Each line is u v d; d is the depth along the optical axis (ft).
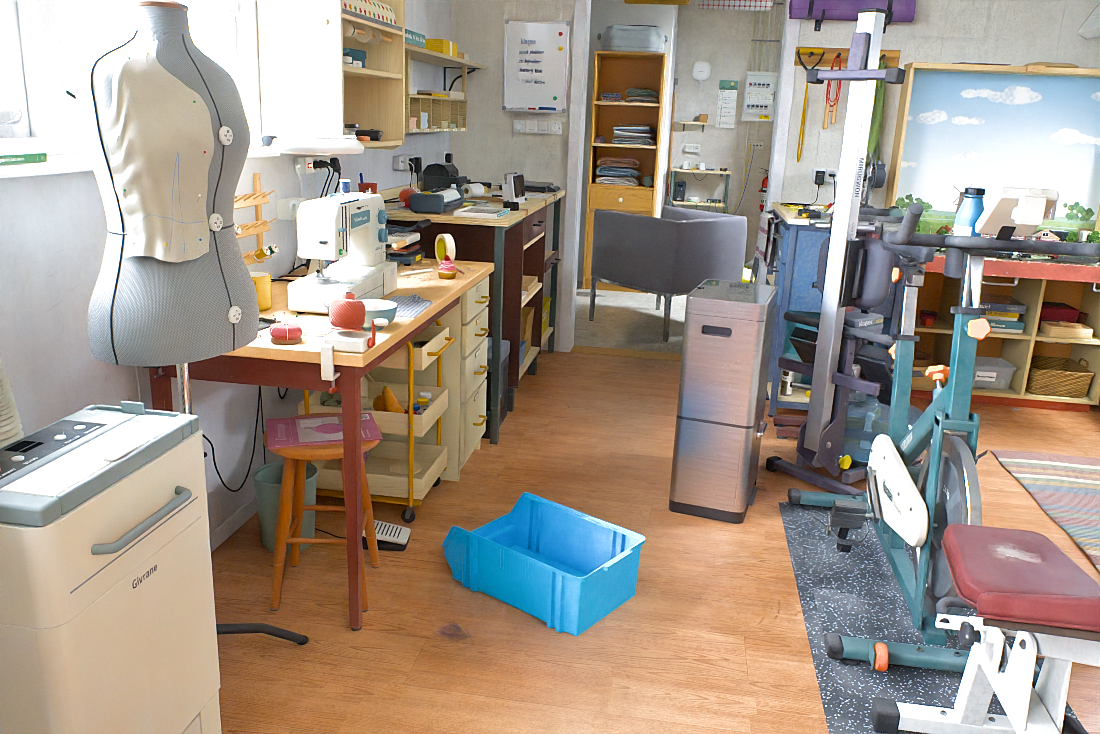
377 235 8.420
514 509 8.784
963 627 5.606
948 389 7.052
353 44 10.300
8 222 5.590
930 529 7.025
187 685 5.152
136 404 5.048
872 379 10.142
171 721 5.008
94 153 5.072
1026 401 14.083
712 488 9.546
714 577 8.408
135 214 5.175
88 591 4.177
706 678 6.867
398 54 10.247
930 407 7.513
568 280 15.900
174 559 4.905
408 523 9.242
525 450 11.400
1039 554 5.640
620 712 6.430
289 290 7.592
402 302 8.320
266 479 8.700
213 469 8.413
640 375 14.977
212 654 5.420
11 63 5.916
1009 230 6.244
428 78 14.108
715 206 25.222
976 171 14.352
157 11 5.140
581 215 22.926
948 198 14.529
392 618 7.498
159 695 4.862
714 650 7.239
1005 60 13.872
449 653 7.047
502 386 12.161
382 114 10.461
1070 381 13.855
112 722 4.448
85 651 4.189
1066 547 9.320
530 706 6.453
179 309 5.320
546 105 15.156
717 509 9.585
